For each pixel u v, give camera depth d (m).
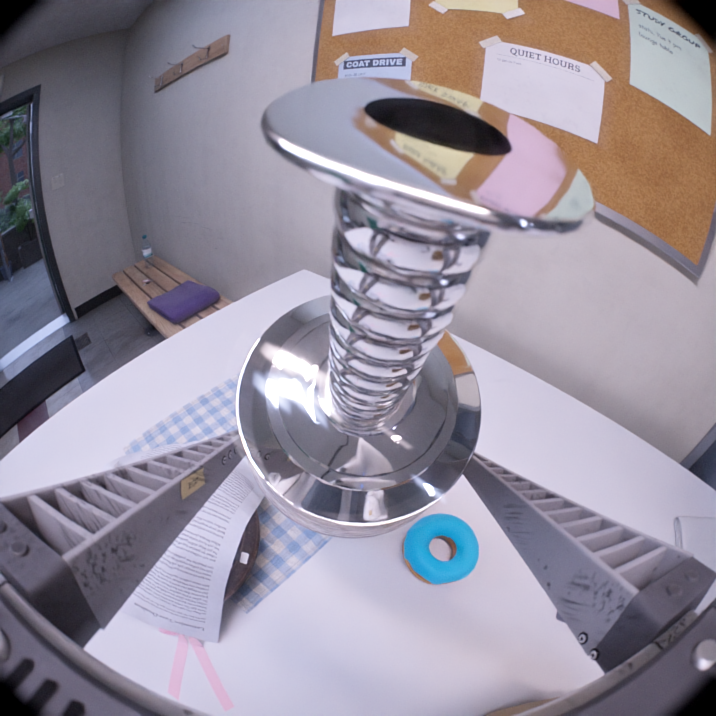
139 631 0.198
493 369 0.624
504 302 0.658
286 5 0.454
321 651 0.235
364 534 0.161
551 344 0.627
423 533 0.330
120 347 1.699
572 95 0.308
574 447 0.474
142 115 1.156
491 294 0.669
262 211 0.982
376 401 0.101
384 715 0.166
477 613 0.272
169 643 0.200
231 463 0.115
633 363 0.500
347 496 0.116
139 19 0.681
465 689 0.187
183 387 0.514
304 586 0.298
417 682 0.203
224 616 0.250
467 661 0.220
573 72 0.273
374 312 0.061
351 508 0.116
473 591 0.297
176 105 0.949
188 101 0.895
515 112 0.402
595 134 0.328
